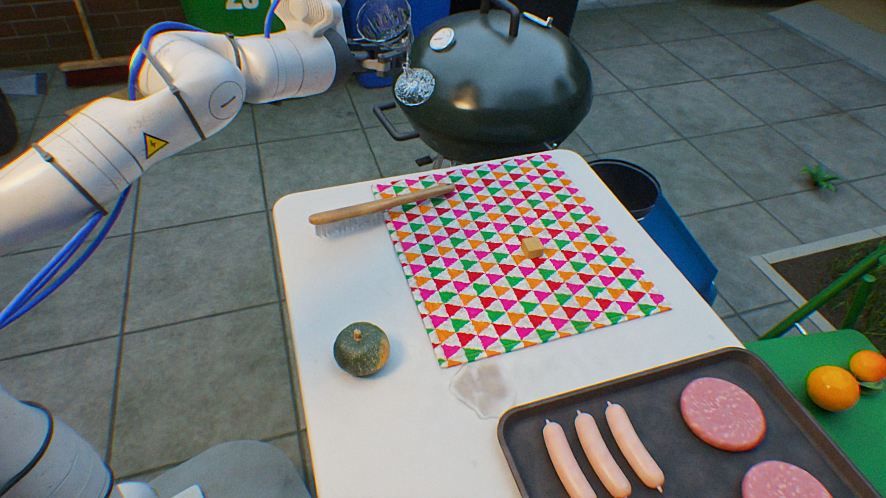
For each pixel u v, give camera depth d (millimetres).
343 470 646
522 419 693
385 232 942
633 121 2608
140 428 1437
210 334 1658
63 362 1573
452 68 1200
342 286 852
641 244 939
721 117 2658
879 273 1851
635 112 2668
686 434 687
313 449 665
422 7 2536
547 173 1070
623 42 3244
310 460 1389
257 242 1948
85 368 1561
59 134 461
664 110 2690
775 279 1881
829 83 2944
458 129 1203
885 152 2478
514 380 740
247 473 1061
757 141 2513
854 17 3482
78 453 550
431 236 931
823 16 3523
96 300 1739
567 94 1221
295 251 903
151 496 721
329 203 994
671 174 2311
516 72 1182
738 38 3333
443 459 659
